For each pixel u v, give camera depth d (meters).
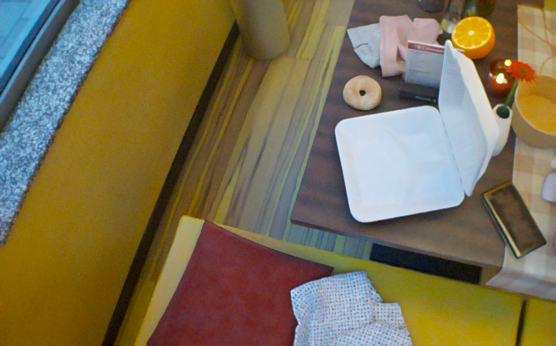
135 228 1.649
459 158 0.865
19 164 1.088
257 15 1.816
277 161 1.837
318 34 2.084
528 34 1.026
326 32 2.081
